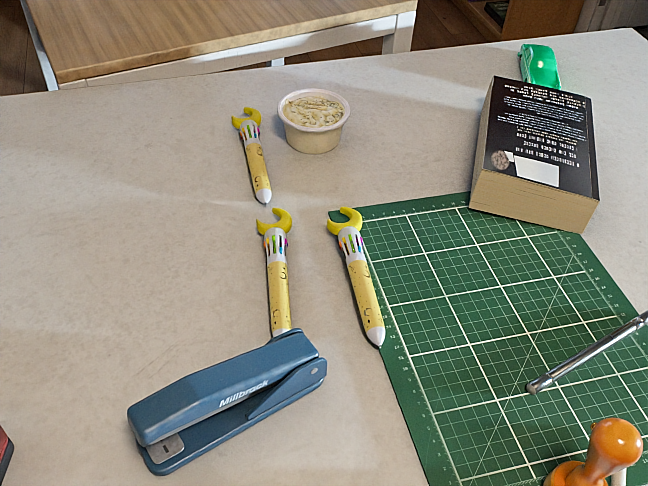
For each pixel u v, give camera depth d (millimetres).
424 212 601
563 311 524
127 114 698
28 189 607
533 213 586
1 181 613
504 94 661
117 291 525
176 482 416
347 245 542
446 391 467
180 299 521
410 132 695
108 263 546
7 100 707
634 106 748
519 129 617
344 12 849
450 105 734
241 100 725
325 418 452
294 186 625
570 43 848
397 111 722
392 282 539
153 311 512
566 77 787
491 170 566
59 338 490
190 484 415
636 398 469
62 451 427
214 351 487
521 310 523
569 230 589
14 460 422
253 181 611
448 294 532
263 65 2178
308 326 507
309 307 521
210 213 594
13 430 436
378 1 875
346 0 874
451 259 560
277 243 543
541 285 543
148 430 386
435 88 758
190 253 557
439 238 578
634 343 504
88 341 489
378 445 439
